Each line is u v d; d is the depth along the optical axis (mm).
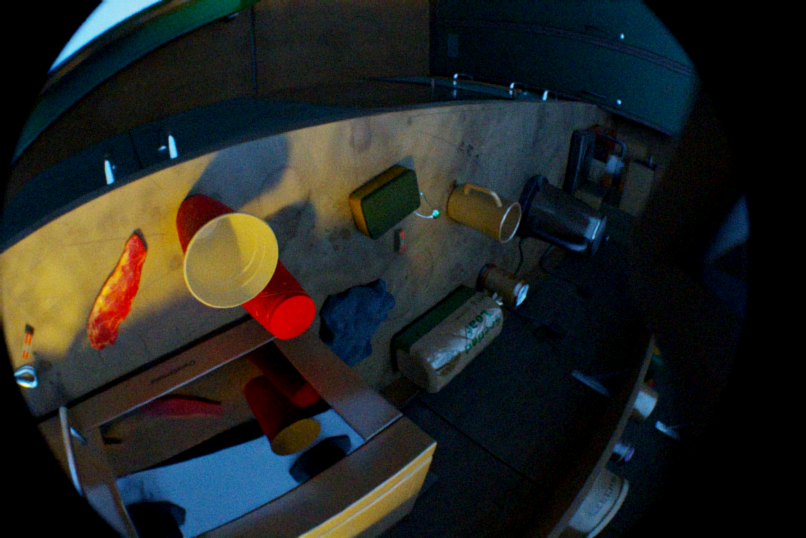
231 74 1022
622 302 975
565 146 913
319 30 1146
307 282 460
